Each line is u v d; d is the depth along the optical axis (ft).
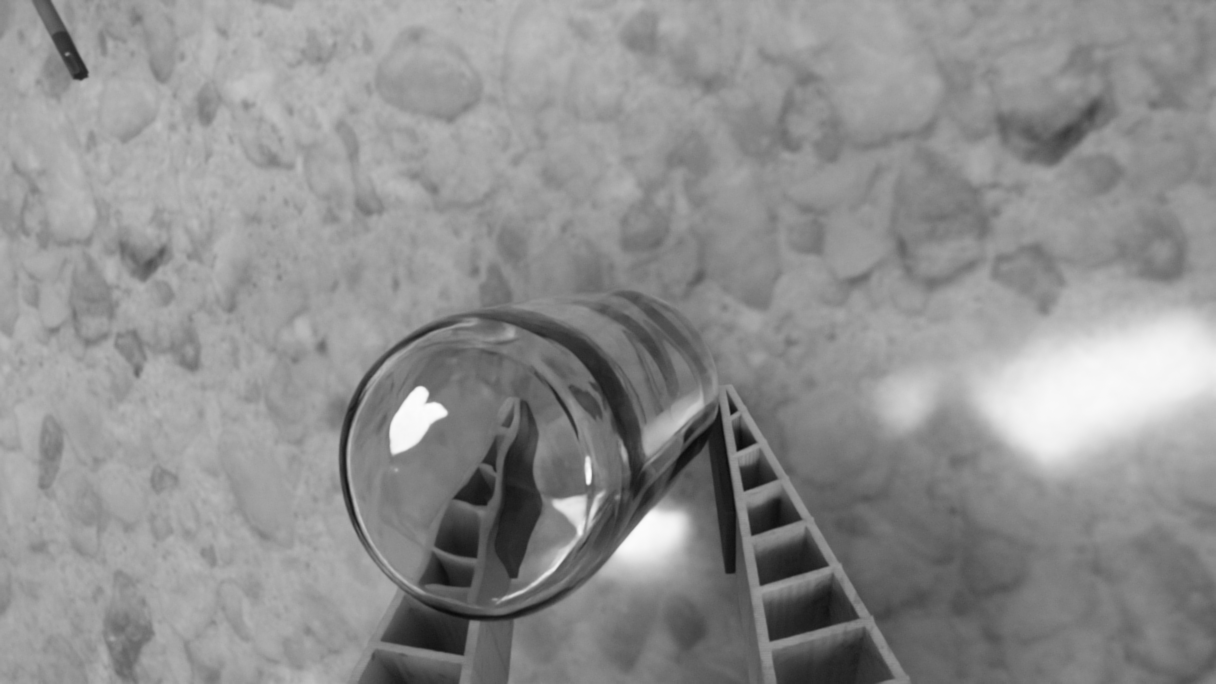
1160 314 0.510
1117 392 0.523
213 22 0.727
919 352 0.561
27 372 0.862
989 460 0.554
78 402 0.842
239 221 0.743
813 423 0.591
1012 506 0.553
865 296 0.569
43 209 0.826
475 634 0.390
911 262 0.556
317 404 0.738
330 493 0.745
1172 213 0.502
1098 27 0.503
